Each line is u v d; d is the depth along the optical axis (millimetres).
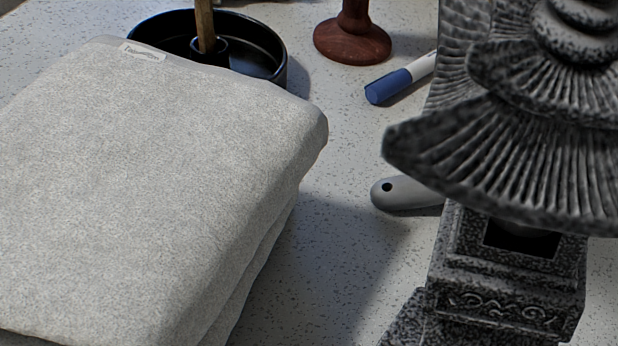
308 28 745
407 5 824
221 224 419
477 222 341
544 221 303
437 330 388
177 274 384
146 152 431
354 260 560
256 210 443
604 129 304
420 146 277
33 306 351
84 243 380
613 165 303
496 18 316
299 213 577
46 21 647
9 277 357
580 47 289
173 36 666
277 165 464
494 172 297
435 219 612
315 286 534
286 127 482
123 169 419
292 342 498
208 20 604
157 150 434
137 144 432
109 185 410
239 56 673
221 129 458
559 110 291
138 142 433
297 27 741
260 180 452
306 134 492
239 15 676
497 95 295
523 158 300
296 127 486
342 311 526
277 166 464
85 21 661
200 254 399
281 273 534
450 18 352
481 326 392
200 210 415
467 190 291
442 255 363
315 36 726
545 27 291
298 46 720
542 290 365
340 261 556
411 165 279
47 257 370
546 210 300
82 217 390
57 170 407
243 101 479
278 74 635
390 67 738
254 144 463
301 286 531
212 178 432
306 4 773
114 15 677
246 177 446
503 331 393
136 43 492
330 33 725
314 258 551
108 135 431
